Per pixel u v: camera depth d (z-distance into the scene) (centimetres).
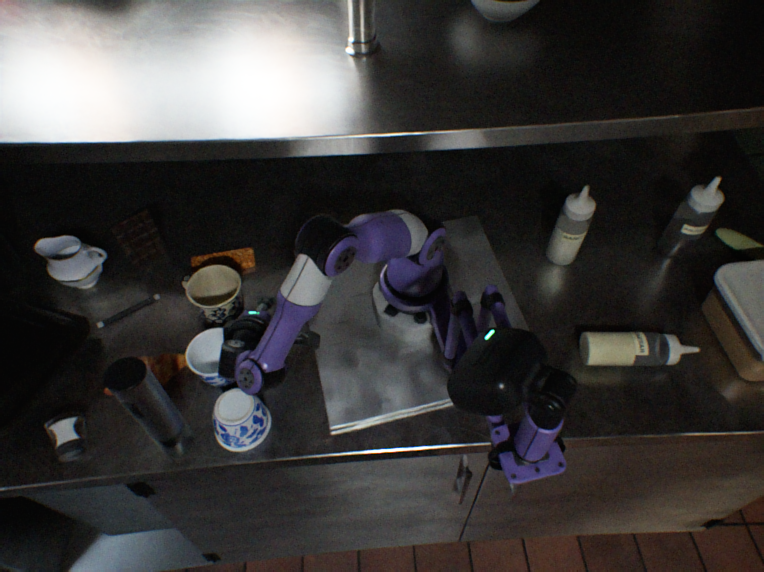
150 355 106.1
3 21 123.1
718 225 123.8
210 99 111.5
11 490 93.9
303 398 101.2
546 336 108.5
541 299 113.2
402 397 100.0
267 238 121.8
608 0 130.0
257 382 76.5
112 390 76.3
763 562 174.5
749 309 100.1
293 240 121.5
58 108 109.1
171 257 118.8
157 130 106.4
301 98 112.0
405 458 106.3
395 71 116.9
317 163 134.7
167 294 113.7
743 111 109.7
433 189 130.1
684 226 112.0
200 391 102.1
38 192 128.5
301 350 106.6
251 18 126.5
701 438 99.6
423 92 113.2
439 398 99.9
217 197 128.3
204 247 120.3
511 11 121.1
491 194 129.2
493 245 120.9
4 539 141.9
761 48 119.1
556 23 125.6
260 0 130.3
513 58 119.1
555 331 109.1
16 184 129.7
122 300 112.9
